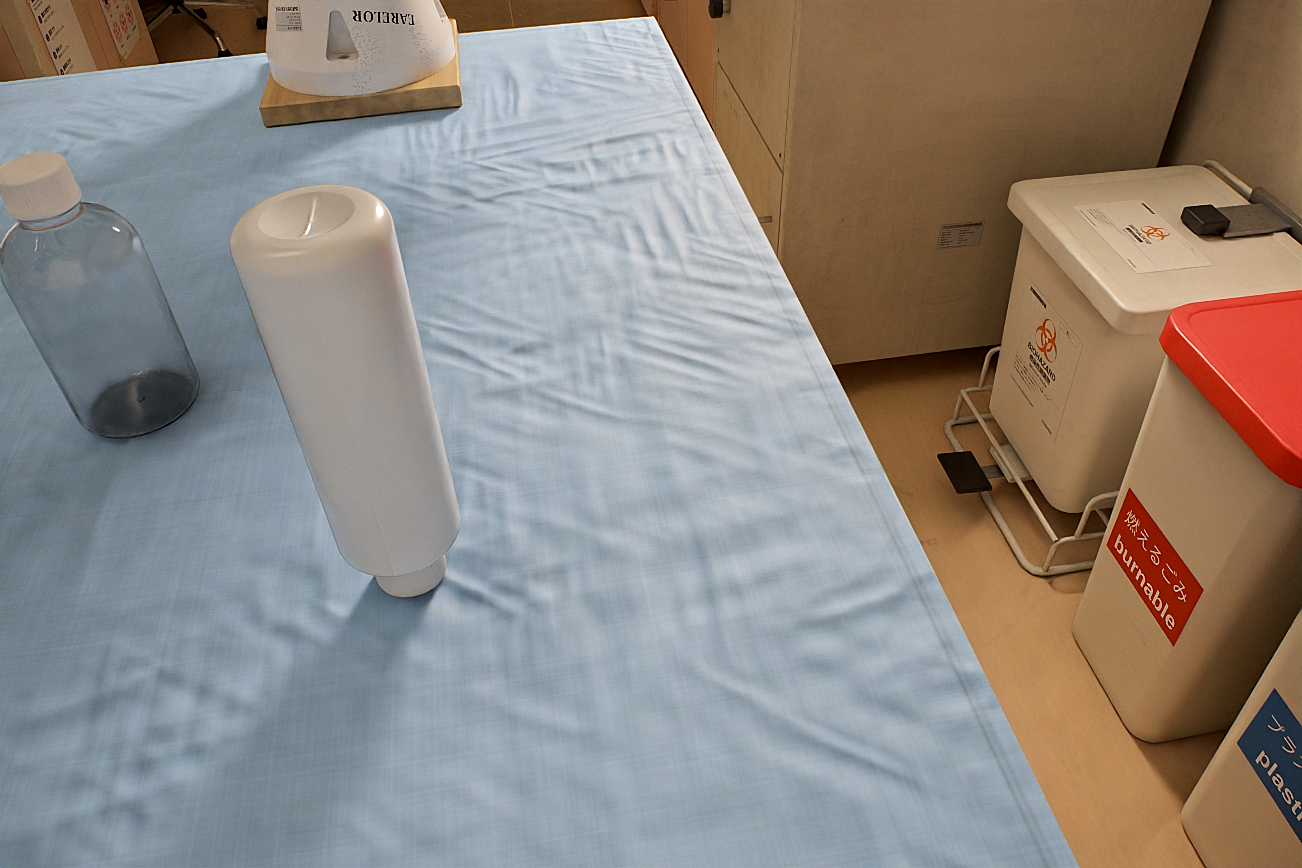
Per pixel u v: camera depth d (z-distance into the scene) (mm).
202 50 2911
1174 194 1255
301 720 358
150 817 330
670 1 2488
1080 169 1411
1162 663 1071
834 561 409
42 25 1956
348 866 317
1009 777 335
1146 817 1090
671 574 406
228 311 555
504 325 538
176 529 430
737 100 1561
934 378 1677
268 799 335
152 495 446
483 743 350
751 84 1460
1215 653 1013
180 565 414
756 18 1381
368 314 298
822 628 384
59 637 387
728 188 647
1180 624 1026
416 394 332
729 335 527
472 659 376
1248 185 1311
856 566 406
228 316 551
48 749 350
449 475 373
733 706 359
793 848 319
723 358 512
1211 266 1128
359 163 687
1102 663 1205
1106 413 1195
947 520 1434
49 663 378
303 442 334
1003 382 1427
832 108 1282
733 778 338
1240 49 1288
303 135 723
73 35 2101
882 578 401
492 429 475
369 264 290
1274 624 990
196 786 339
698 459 456
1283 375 890
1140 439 1051
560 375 504
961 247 1471
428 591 402
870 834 321
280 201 301
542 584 403
